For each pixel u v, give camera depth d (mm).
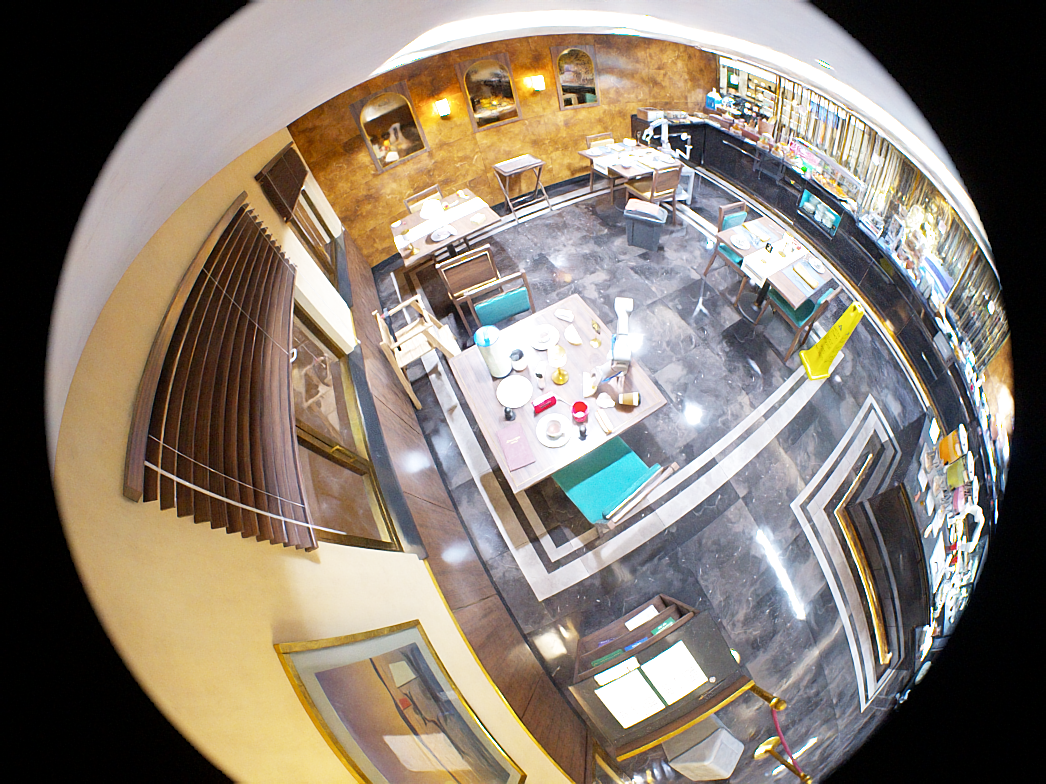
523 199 3945
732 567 1791
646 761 1105
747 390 2346
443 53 1806
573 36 1973
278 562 536
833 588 1416
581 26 1360
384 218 3255
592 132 3384
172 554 239
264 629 360
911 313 1674
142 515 200
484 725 699
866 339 2268
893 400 1890
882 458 1498
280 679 295
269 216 1166
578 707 1507
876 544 1208
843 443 1928
